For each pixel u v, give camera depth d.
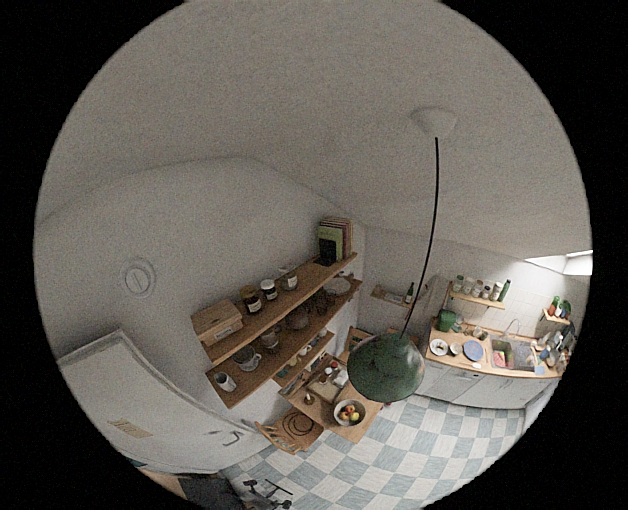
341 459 0.710
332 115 0.254
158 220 0.369
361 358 0.456
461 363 0.832
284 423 0.936
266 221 0.726
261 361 0.657
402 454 0.591
